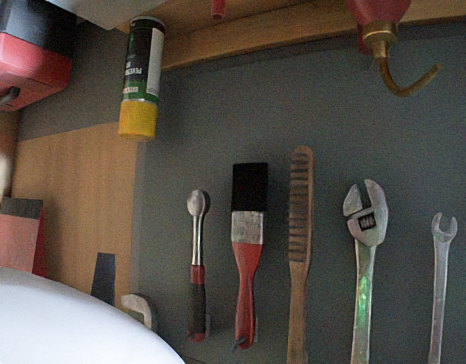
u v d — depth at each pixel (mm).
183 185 606
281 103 524
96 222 744
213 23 596
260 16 551
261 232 479
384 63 353
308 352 464
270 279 506
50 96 912
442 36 408
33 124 951
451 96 397
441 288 357
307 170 447
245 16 568
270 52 558
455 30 410
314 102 497
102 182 745
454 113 394
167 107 645
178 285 592
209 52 598
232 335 528
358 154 457
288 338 447
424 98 416
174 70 665
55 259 822
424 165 410
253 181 491
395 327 408
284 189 508
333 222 466
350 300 443
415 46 426
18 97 766
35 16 638
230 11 556
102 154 755
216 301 549
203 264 569
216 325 545
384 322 416
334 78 484
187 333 532
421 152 413
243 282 489
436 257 363
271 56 557
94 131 780
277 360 486
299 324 438
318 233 476
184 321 578
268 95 537
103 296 65
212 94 593
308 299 473
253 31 555
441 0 404
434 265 392
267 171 493
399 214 421
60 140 857
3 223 887
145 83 571
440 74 406
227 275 544
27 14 623
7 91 724
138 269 658
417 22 427
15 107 846
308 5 508
